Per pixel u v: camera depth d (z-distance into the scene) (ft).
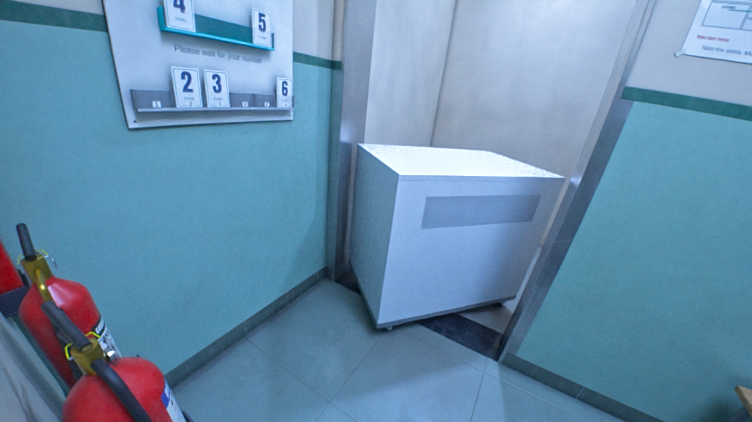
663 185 2.696
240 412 3.360
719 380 2.924
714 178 2.452
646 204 2.829
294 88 3.789
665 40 2.331
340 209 5.347
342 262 6.082
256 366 3.982
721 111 2.271
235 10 2.719
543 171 4.696
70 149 1.994
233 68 2.923
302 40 3.649
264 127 3.577
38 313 1.436
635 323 3.253
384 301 4.294
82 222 2.206
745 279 2.541
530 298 3.863
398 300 4.396
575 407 3.876
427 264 4.245
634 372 3.434
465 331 5.103
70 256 2.190
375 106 5.842
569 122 7.326
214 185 3.223
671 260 2.858
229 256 3.729
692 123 2.415
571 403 3.933
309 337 4.595
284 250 4.686
